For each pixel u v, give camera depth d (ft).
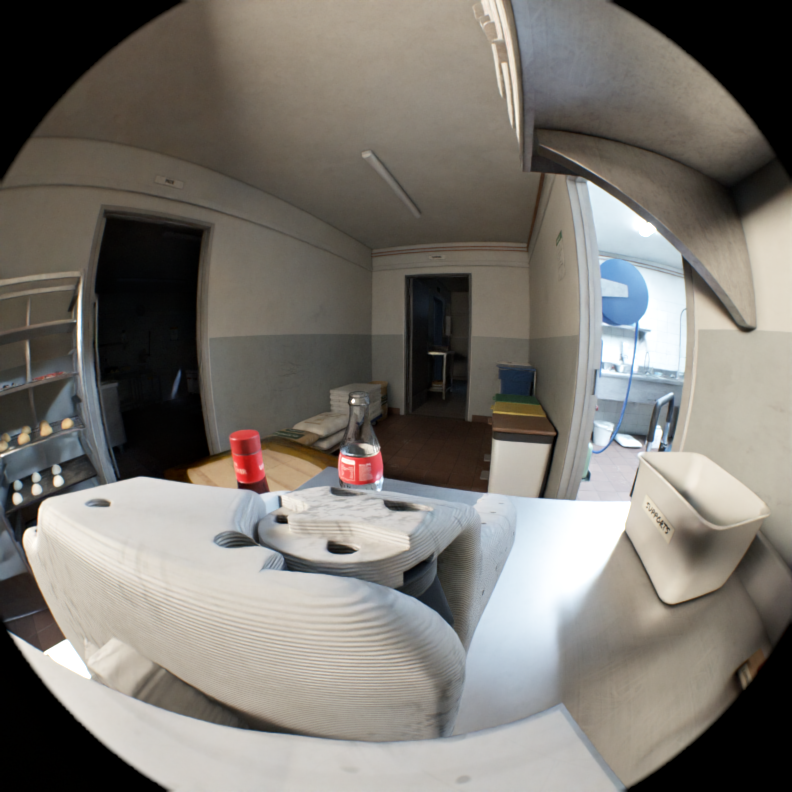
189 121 2.326
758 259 0.311
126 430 10.004
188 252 9.573
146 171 2.759
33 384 1.282
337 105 3.136
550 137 0.660
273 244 7.136
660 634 0.353
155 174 3.008
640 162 0.531
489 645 0.545
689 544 0.433
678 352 8.686
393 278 13.078
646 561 0.649
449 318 23.111
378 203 7.913
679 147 0.339
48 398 2.051
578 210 3.324
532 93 0.416
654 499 0.708
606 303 4.136
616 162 0.584
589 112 0.454
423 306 15.124
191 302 18.136
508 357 11.987
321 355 10.285
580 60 0.219
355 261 11.592
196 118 2.338
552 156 0.718
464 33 1.260
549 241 5.728
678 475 0.834
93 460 3.005
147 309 14.359
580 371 3.924
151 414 13.149
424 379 16.331
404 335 13.470
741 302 0.468
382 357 14.081
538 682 0.386
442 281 21.029
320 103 3.005
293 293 8.395
